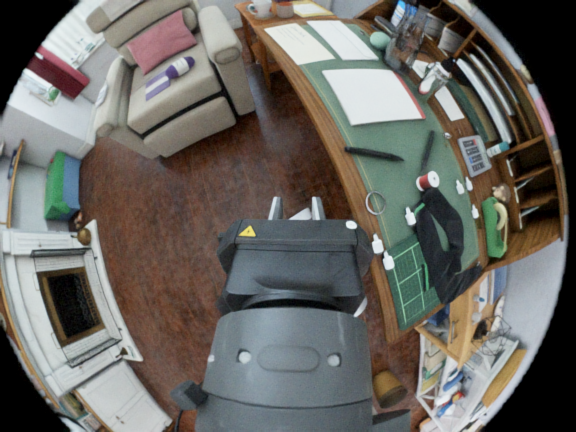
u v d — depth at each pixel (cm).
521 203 19.6
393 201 29.4
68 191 102.4
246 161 107.8
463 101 28.6
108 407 44.9
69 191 103.9
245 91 82.7
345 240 12.3
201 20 52.2
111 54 74.6
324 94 31.4
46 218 82.5
